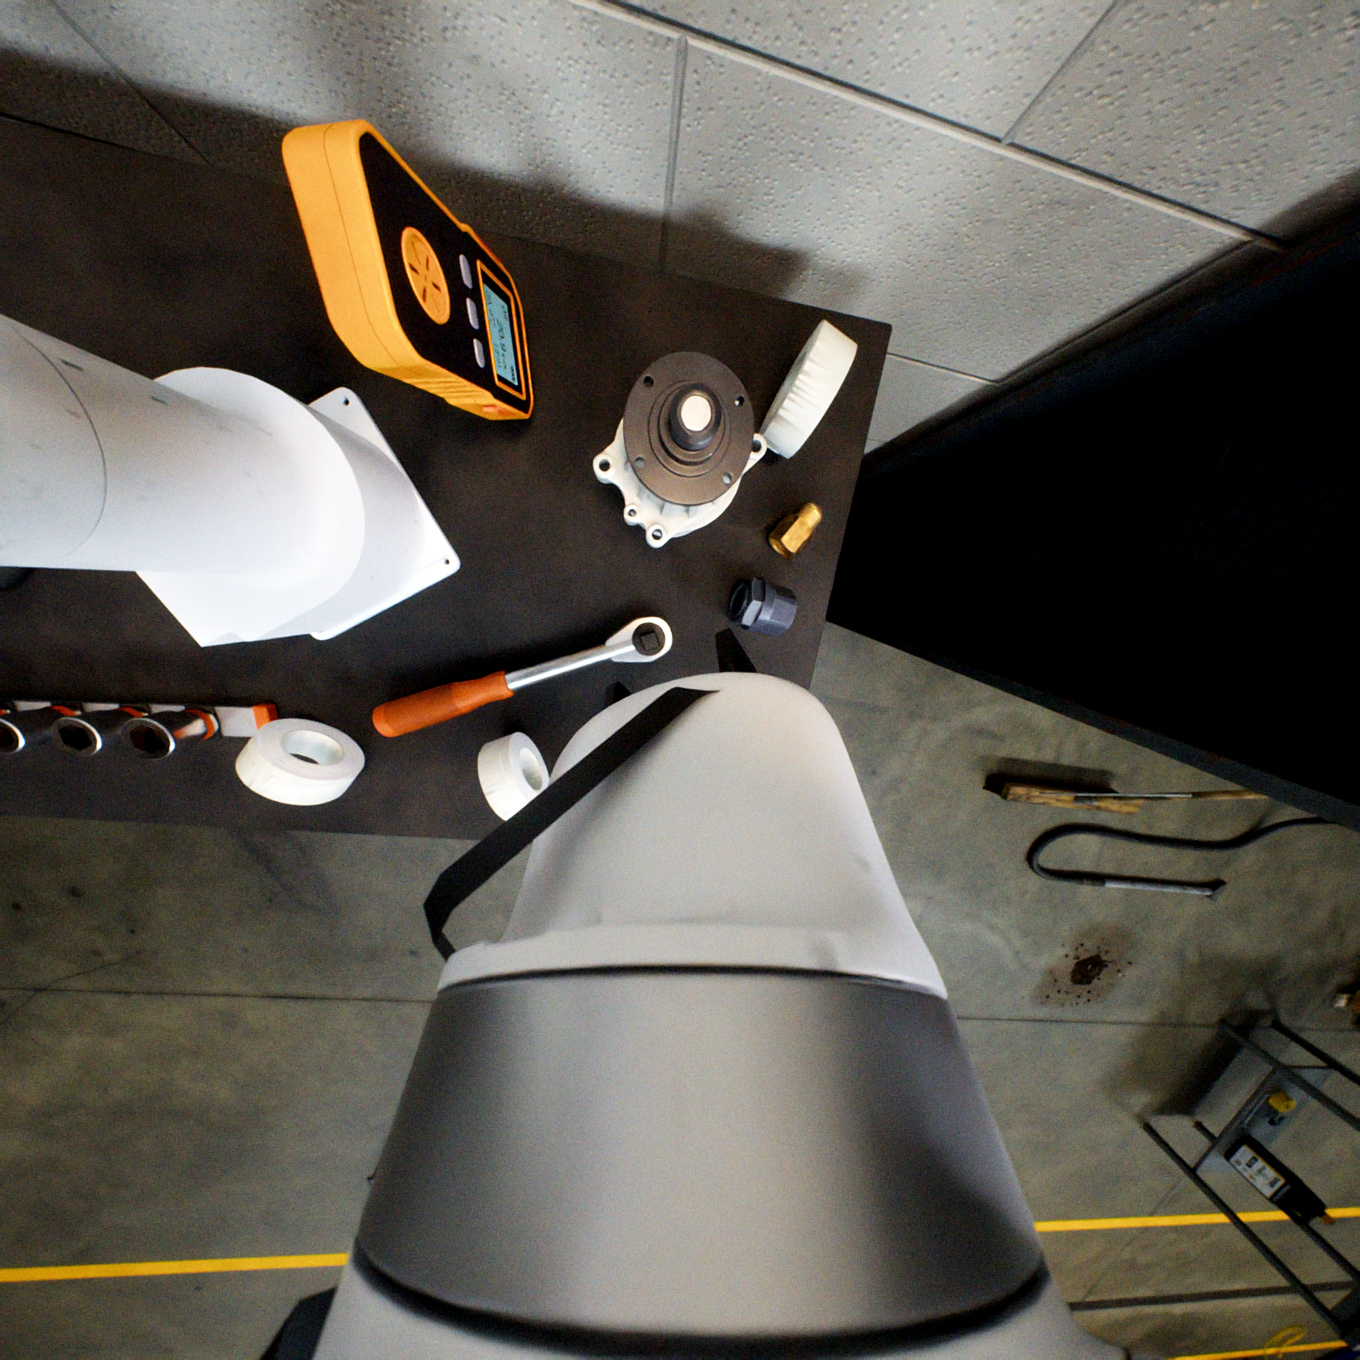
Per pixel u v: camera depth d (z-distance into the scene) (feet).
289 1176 6.234
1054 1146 7.913
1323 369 0.945
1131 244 0.954
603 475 0.774
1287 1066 6.616
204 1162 5.986
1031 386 1.340
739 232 1.091
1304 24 0.604
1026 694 1.224
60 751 1.058
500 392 0.764
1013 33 0.660
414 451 0.937
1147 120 0.736
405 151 1.024
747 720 0.230
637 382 0.633
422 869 4.896
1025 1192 8.315
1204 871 6.095
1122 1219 9.014
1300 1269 10.688
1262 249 0.917
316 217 0.478
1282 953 6.823
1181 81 0.682
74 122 1.097
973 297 1.171
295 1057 5.564
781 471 1.018
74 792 1.092
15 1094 5.322
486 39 0.779
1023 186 0.873
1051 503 1.534
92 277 0.804
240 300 0.834
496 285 0.738
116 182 0.769
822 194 0.958
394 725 1.025
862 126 0.816
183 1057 5.393
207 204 0.789
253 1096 5.700
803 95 0.783
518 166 1.014
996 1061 6.976
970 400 1.663
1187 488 1.155
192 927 4.845
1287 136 0.727
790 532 0.980
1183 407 1.187
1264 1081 6.689
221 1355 7.442
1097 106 0.729
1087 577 1.379
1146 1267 9.829
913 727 4.935
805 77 0.756
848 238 1.056
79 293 0.809
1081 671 1.360
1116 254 0.982
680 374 0.635
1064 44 0.663
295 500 0.679
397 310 0.521
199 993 5.124
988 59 0.694
